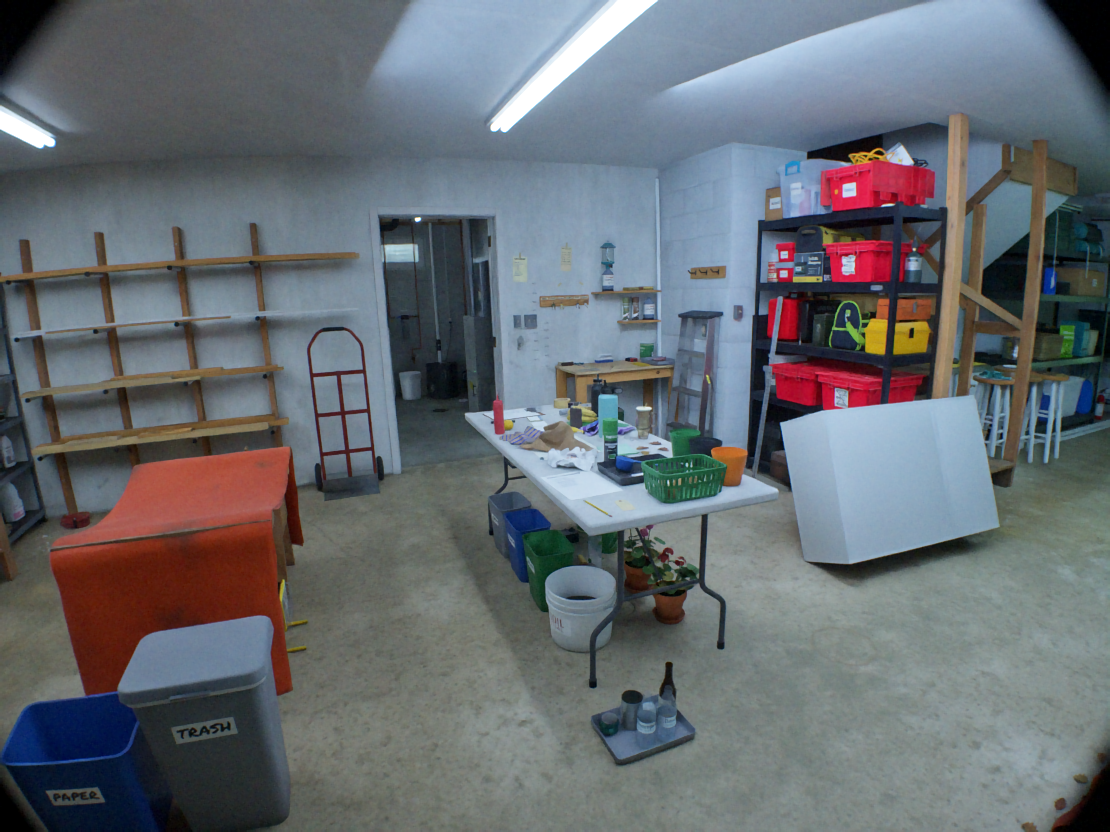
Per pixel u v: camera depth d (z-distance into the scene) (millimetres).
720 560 3064
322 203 4053
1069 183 3953
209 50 2042
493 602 2719
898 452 2867
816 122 3405
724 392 4429
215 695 1347
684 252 4713
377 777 1704
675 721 1818
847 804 1526
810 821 1485
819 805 1534
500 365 4847
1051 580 2609
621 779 1686
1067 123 2859
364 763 1760
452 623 2554
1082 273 4956
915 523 2822
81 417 3758
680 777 1681
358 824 1530
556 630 2352
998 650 2135
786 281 3997
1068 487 3819
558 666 2240
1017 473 4179
